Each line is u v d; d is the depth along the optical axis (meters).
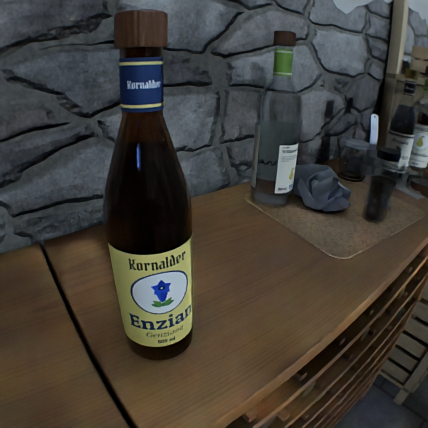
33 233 0.418
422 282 0.849
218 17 0.469
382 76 0.881
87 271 0.370
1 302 0.305
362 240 0.451
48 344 0.264
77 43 0.358
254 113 0.602
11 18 0.294
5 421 0.186
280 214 0.520
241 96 0.565
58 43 0.343
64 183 0.423
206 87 0.511
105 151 0.446
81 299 0.325
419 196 0.623
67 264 0.379
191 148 0.542
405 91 0.627
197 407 0.222
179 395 0.231
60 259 0.388
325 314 0.318
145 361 0.260
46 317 0.295
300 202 0.565
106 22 0.369
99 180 0.457
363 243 0.443
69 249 0.409
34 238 0.422
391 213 0.537
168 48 0.441
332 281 0.368
